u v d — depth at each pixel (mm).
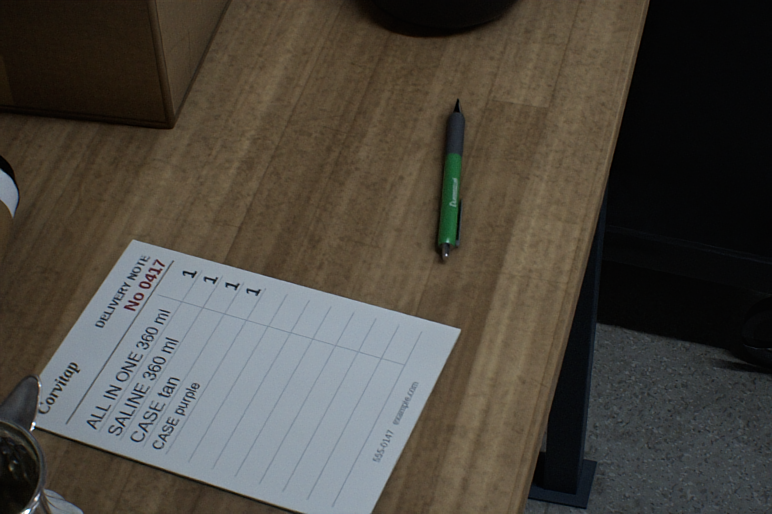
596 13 1131
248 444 879
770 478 1916
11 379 918
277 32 1126
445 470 866
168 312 947
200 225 999
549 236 983
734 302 2113
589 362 1739
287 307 947
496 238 983
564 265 966
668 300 2119
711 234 1929
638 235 1923
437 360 916
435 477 863
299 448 876
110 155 1045
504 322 937
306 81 1089
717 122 2067
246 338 931
